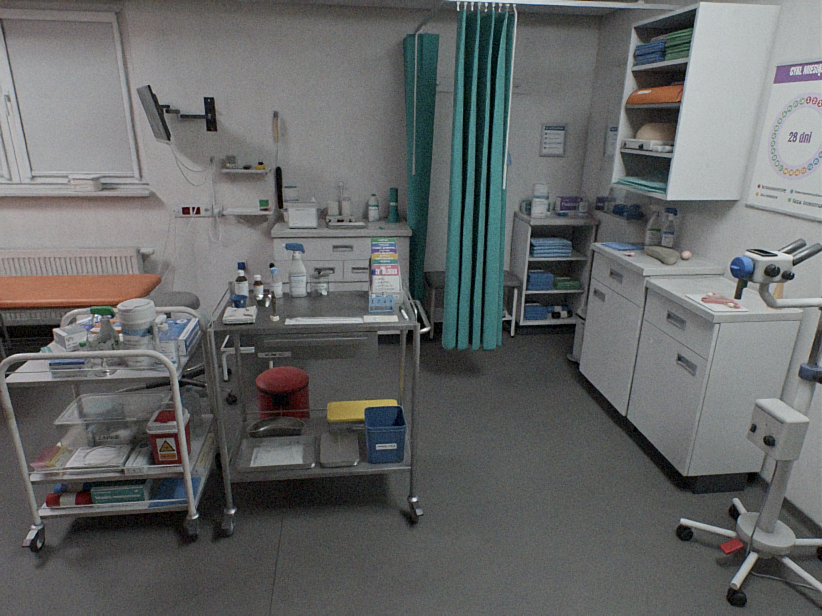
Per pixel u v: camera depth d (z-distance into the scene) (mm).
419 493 2411
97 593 1882
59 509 2095
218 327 1929
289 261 3656
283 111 3783
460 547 2110
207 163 3836
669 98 2471
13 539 2115
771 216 2364
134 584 1921
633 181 2814
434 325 4378
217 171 3861
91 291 3326
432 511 2301
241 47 3624
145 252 3882
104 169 3846
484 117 2834
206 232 3990
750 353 2221
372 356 2016
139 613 1809
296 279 2238
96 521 2215
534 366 3675
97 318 2377
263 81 3707
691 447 2345
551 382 3454
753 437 1905
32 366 2000
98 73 3649
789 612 1851
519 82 3890
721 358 2212
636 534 2191
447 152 4006
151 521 2220
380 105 3845
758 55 2342
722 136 2440
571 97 3982
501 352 3889
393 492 2414
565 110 4007
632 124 2917
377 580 1953
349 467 2183
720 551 2110
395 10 3660
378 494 2400
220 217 3967
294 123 3817
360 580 1952
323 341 1937
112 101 3713
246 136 3808
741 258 1618
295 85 3738
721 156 2470
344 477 2510
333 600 1870
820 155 2112
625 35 3513
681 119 2393
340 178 3965
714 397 2272
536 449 2747
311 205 3612
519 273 4108
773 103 2333
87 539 2120
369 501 2355
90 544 2096
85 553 2053
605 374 3053
